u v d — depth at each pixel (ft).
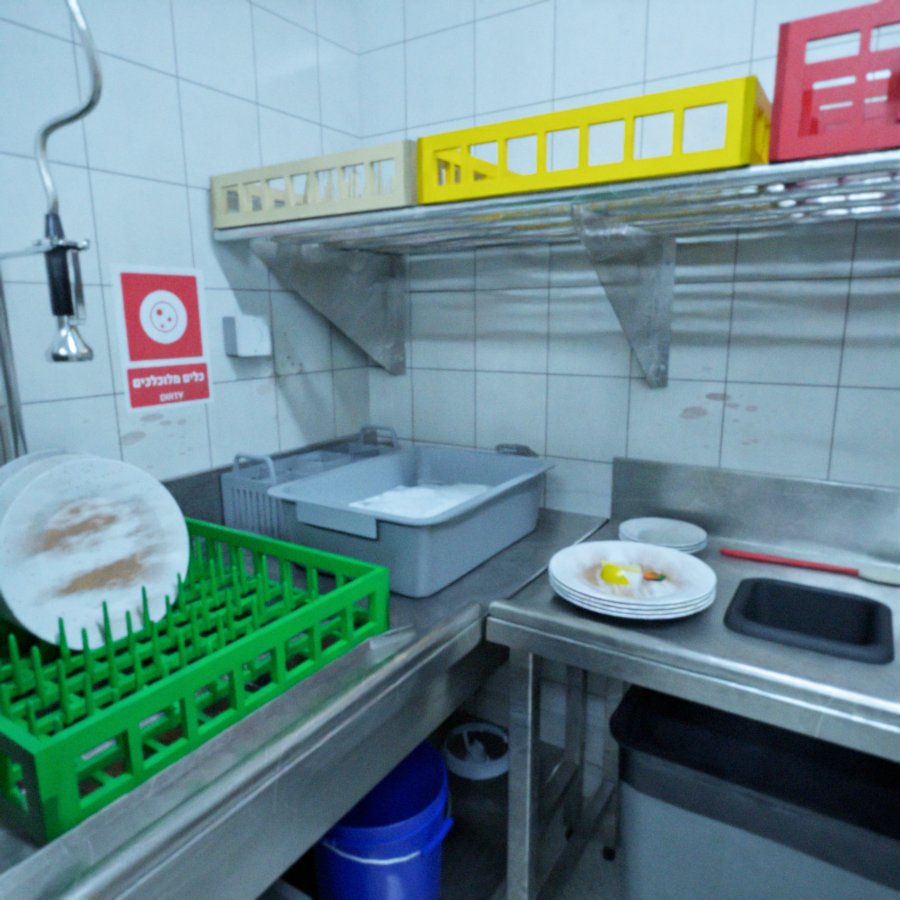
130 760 2.132
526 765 3.554
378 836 3.597
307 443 5.500
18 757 1.930
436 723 3.335
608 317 4.767
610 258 3.623
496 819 4.760
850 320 3.966
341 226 3.840
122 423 4.108
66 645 2.813
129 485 3.236
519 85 4.816
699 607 3.297
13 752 1.944
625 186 2.916
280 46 4.836
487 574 3.955
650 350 4.461
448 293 5.462
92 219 3.824
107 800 2.070
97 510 3.126
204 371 4.574
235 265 4.702
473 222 3.909
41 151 2.721
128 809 2.081
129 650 2.874
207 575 3.844
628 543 4.016
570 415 5.066
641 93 4.374
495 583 3.822
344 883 3.715
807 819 3.118
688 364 4.523
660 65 4.281
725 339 4.365
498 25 4.820
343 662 2.916
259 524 4.541
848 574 3.900
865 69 2.378
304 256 4.779
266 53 4.737
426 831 3.762
